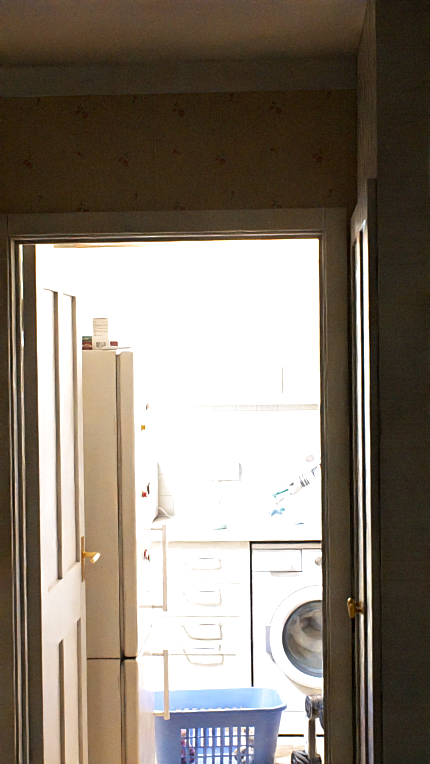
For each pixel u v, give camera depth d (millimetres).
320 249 3934
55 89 3911
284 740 6319
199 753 6097
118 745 5101
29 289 4058
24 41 3604
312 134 3881
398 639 2948
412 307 2934
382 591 2948
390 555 2946
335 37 3605
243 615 6344
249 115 3890
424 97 2924
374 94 2986
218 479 6913
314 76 3867
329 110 3877
